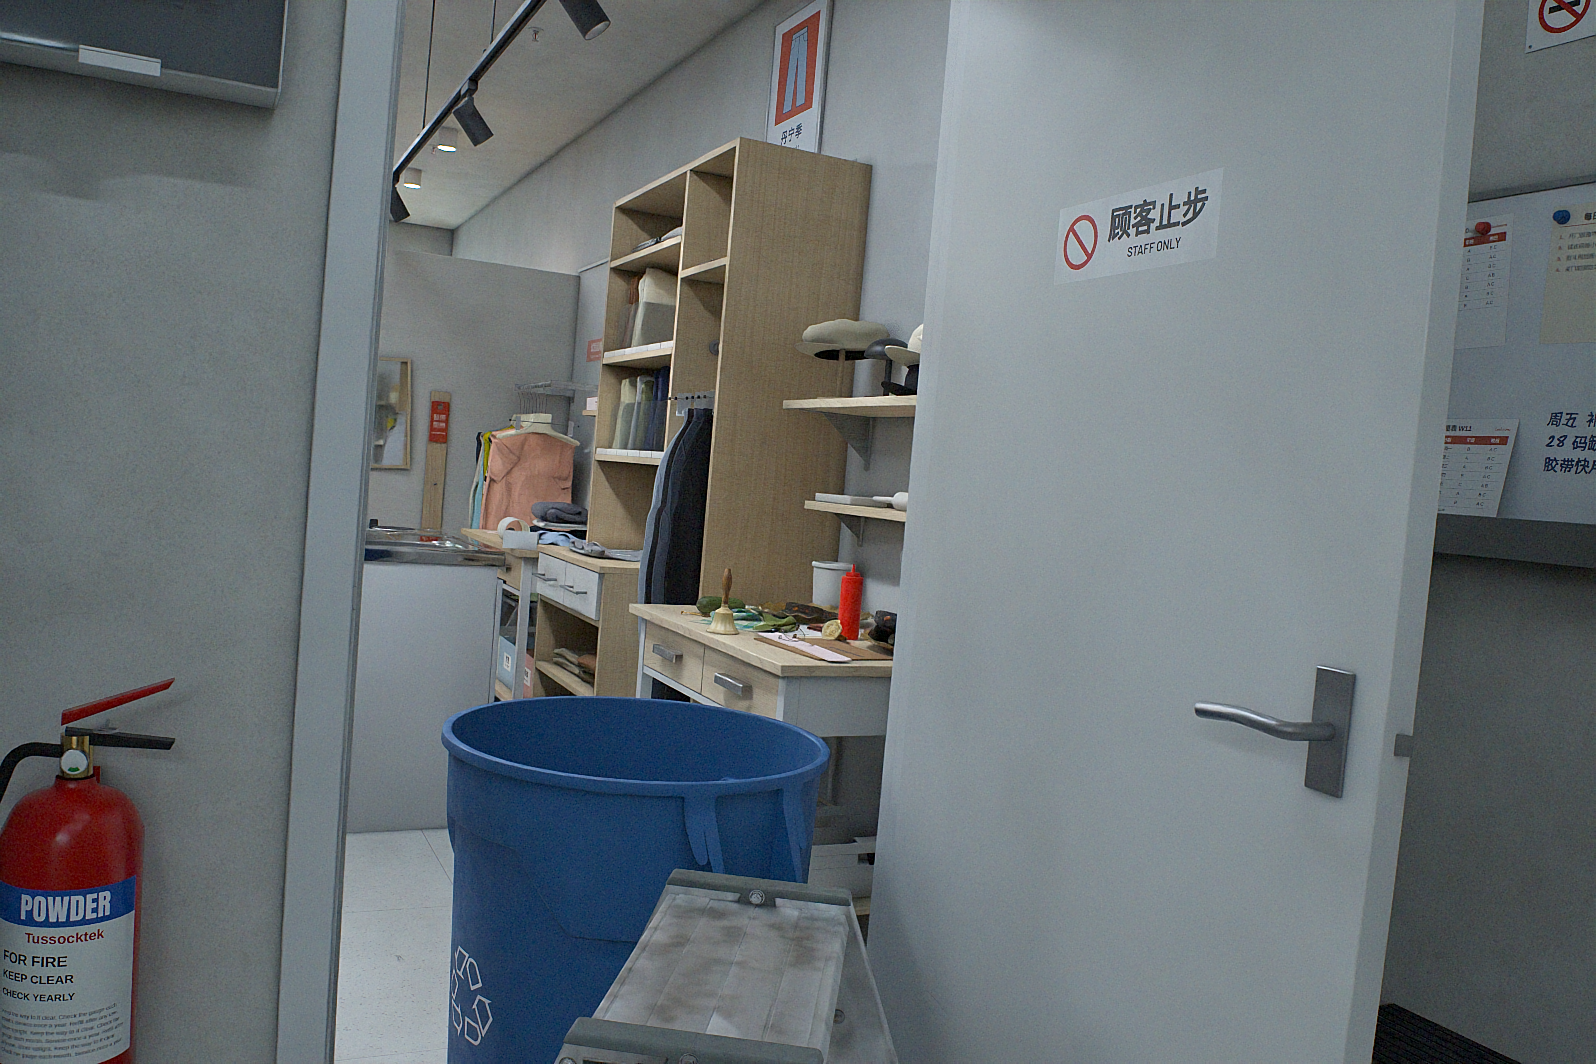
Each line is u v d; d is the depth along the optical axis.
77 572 1.407
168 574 1.450
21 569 1.382
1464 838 1.935
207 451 1.459
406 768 3.867
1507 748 1.880
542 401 6.028
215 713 1.485
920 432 2.009
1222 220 1.347
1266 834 1.239
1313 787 1.182
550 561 4.493
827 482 3.826
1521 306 1.887
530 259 7.669
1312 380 1.220
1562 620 1.815
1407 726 1.131
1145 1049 1.378
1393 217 1.140
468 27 5.176
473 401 6.453
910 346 3.161
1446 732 1.976
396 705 3.837
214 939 1.503
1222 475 1.326
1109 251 1.524
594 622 4.040
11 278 1.355
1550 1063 1.783
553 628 4.692
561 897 1.725
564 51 5.395
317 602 1.514
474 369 6.442
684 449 3.720
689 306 4.015
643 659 3.474
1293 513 1.233
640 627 3.812
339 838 1.557
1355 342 1.174
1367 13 1.178
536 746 2.219
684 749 2.297
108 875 1.304
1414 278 1.116
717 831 1.724
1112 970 1.438
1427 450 1.113
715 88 5.028
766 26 4.600
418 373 6.319
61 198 1.370
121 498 1.422
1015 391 1.694
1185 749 1.353
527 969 1.765
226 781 1.496
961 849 1.748
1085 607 1.528
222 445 1.465
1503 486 1.900
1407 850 2.026
